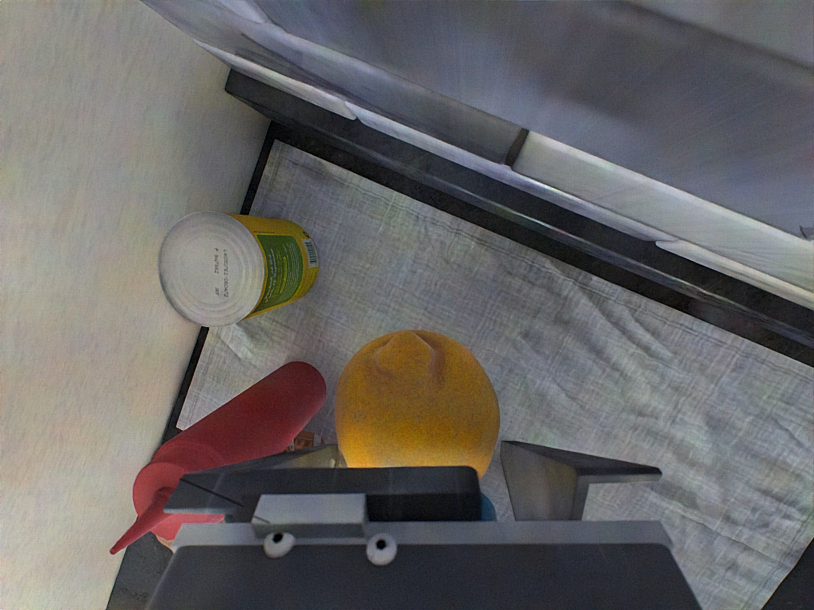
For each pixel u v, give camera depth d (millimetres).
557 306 332
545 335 337
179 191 290
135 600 448
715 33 65
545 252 329
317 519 83
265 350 381
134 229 267
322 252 360
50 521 312
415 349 163
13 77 171
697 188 126
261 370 385
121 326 294
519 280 335
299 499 87
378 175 344
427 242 343
